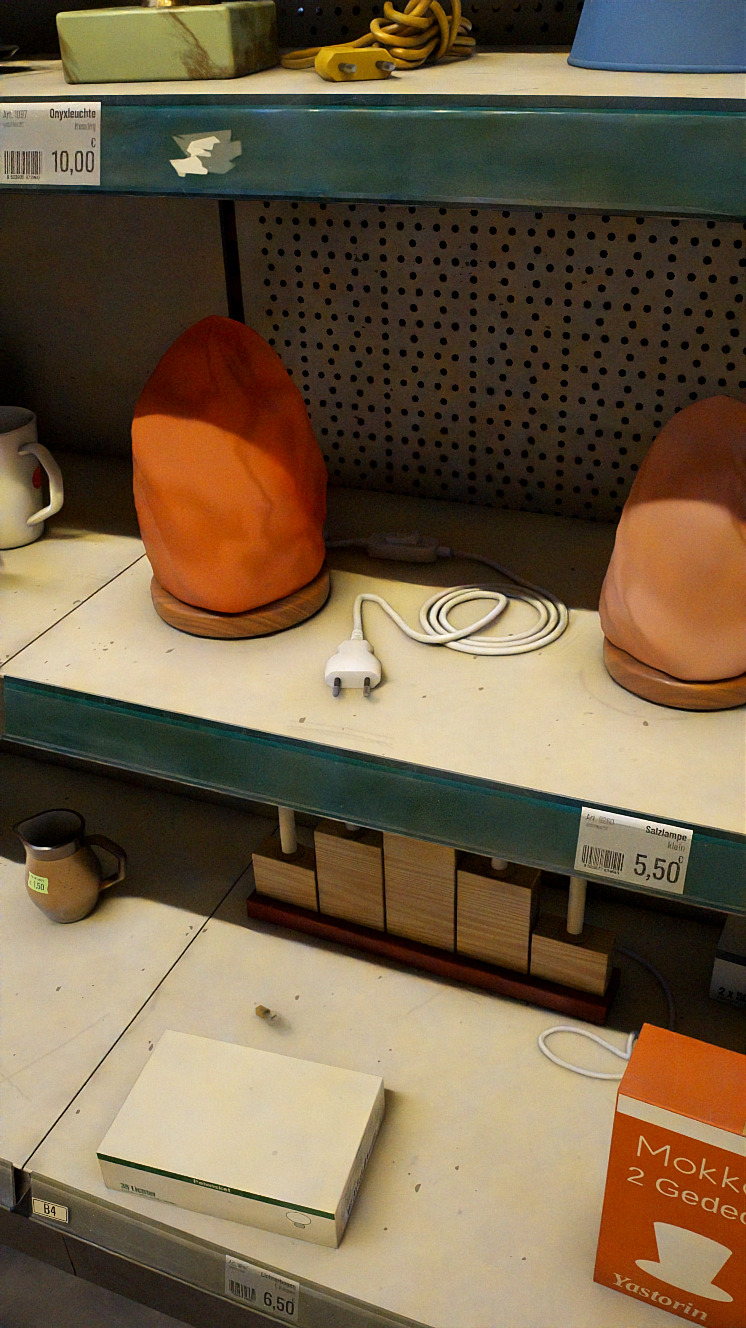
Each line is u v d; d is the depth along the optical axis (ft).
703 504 2.092
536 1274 2.665
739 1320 2.470
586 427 2.988
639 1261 2.525
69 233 3.287
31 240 3.347
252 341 2.415
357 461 3.605
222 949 3.603
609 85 1.635
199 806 4.224
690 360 2.800
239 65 1.952
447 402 3.103
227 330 2.402
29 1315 3.222
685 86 1.600
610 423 2.958
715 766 2.146
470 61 2.140
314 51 2.108
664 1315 2.569
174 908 3.768
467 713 2.323
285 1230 2.754
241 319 3.332
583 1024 3.303
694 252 2.672
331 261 3.028
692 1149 2.269
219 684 2.446
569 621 2.630
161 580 2.623
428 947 3.486
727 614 2.172
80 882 3.627
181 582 2.504
